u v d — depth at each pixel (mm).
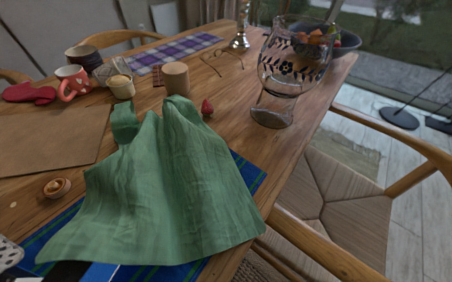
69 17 1734
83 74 502
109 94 536
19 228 283
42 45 1686
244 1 663
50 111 470
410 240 956
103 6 1901
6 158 366
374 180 1193
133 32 1074
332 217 624
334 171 730
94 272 203
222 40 868
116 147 400
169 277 246
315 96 562
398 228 996
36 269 248
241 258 269
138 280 243
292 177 715
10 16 1452
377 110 1734
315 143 1408
